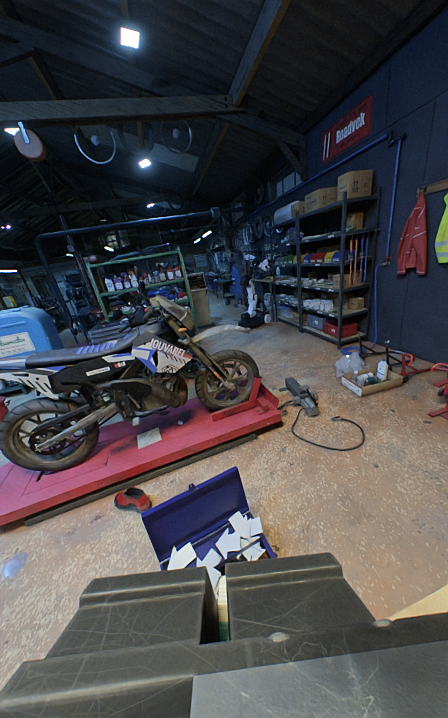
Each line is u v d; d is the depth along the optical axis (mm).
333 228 3595
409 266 2560
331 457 1740
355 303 3340
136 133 4721
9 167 5847
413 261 2523
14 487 1700
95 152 5841
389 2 2005
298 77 2858
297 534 1313
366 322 3449
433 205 2293
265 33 2238
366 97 2637
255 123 3389
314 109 3318
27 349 2090
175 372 1823
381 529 1271
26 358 1463
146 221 5473
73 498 1689
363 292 3363
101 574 1286
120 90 3597
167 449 1807
